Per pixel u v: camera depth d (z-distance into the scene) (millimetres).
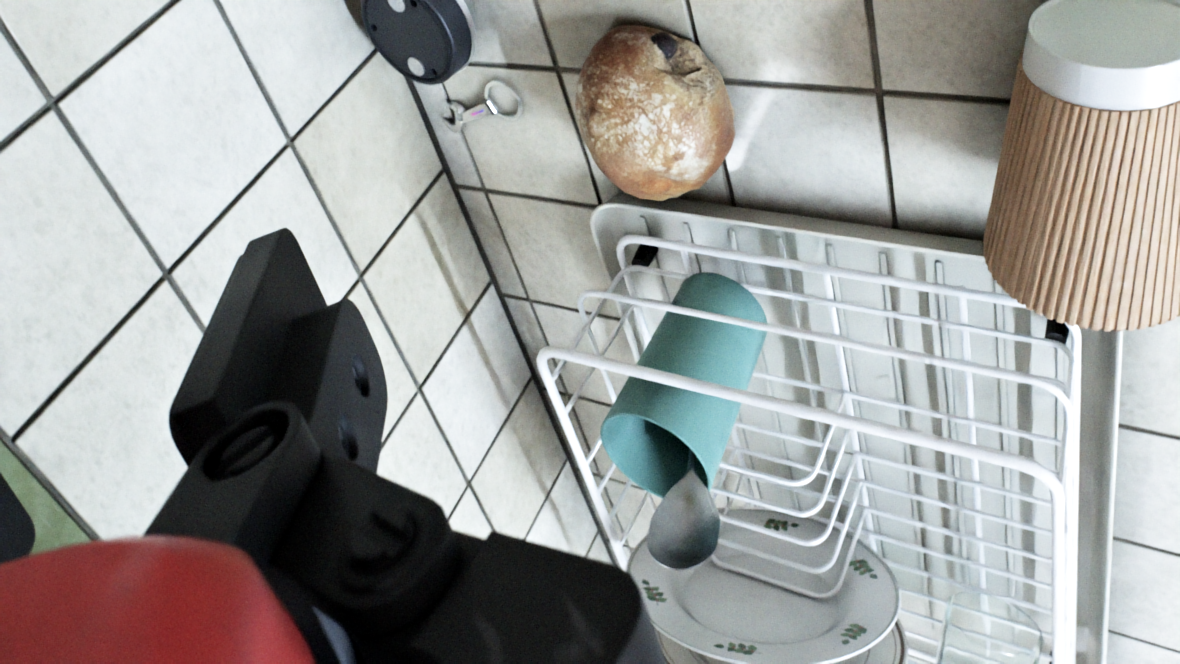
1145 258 437
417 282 769
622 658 78
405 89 739
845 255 641
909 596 849
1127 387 606
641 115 575
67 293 530
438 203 783
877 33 536
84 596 68
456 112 731
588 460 703
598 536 1050
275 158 644
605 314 810
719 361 625
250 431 107
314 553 96
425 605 90
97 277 543
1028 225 457
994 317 615
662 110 574
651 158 582
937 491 745
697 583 731
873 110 568
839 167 605
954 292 583
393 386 756
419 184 762
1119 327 449
